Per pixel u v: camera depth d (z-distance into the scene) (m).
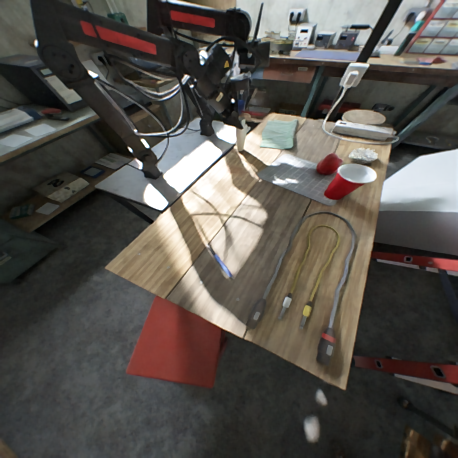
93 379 0.820
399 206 0.874
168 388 0.794
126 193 0.582
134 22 1.320
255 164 0.623
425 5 1.117
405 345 0.861
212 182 0.574
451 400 0.746
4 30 0.889
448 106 1.502
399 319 0.926
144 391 0.791
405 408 0.709
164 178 0.621
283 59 1.257
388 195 1.026
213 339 0.557
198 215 0.494
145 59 0.338
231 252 0.424
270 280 0.382
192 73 0.384
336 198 0.498
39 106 1.041
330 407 0.744
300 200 0.516
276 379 0.801
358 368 0.771
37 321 0.971
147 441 0.704
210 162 0.668
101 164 1.514
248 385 0.792
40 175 1.310
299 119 0.811
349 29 1.333
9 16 0.881
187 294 0.369
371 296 0.996
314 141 0.699
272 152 0.663
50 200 1.291
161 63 0.354
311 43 1.453
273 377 0.806
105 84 0.335
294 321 0.335
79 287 1.075
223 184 0.566
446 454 0.510
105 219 1.384
